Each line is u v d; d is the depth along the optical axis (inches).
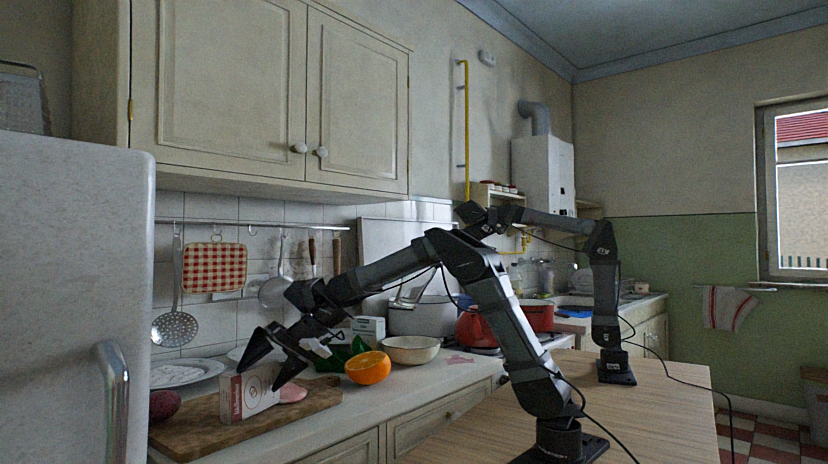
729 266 103.48
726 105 104.77
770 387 98.39
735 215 103.02
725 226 104.18
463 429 28.40
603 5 91.03
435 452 25.26
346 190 46.96
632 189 117.43
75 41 38.14
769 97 99.82
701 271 106.98
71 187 19.60
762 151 104.63
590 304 101.66
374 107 50.21
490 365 44.62
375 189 50.22
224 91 36.90
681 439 27.11
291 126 41.94
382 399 34.20
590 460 23.94
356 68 48.25
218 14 36.69
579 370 41.74
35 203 18.68
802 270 98.46
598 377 38.58
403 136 54.03
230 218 49.47
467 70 82.98
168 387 35.19
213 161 36.20
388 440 34.52
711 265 105.72
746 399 100.60
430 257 27.41
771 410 97.76
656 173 113.84
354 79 47.99
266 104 39.85
